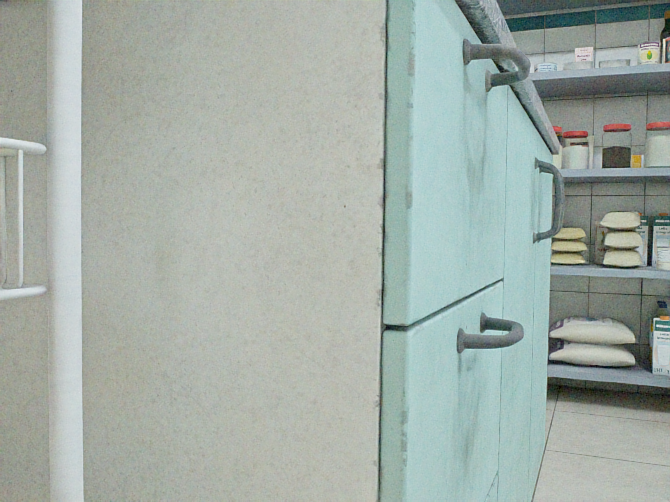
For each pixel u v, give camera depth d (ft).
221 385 1.429
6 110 1.659
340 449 1.322
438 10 1.415
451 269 1.613
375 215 1.275
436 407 1.504
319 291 1.328
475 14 1.740
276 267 1.365
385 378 1.286
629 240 7.489
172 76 1.452
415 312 1.303
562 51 8.625
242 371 1.407
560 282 8.738
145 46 1.479
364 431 1.300
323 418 1.334
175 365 1.476
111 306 1.543
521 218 3.051
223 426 1.431
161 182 1.474
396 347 1.275
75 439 1.293
